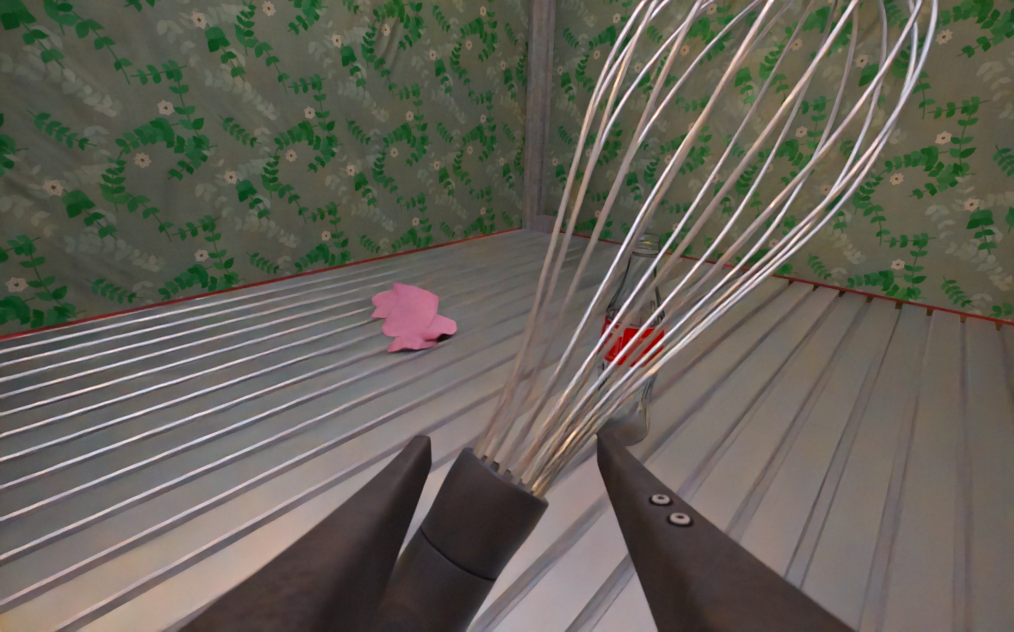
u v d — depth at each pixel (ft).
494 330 2.055
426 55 2.826
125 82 1.868
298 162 2.446
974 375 1.833
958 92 2.220
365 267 2.815
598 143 0.316
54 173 1.791
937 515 1.154
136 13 1.836
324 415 1.443
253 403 1.483
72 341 1.819
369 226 2.861
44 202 1.792
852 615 0.908
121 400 1.489
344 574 0.182
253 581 0.170
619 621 0.880
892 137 2.412
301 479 1.187
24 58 1.656
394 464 0.293
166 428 1.364
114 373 1.617
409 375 1.676
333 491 1.154
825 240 2.724
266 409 1.456
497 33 3.177
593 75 3.307
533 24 3.339
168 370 1.648
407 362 1.763
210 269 2.279
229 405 1.482
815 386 1.770
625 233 3.503
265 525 1.053
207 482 1.166
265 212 2.394
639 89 3.137
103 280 1.988
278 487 1.159
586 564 0.990
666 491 0.248
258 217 2.376
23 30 1.636
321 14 2.331
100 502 1.096
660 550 0.203
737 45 2.719
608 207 0.296
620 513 0.280
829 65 2.487
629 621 0.881
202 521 1.056
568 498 1.161
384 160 2.812
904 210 2.466
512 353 1.862
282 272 2.544
